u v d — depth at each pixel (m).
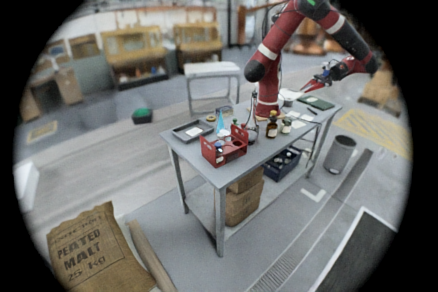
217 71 2.725
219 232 1.044
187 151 0.938
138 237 1.311
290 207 1.623
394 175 1.850
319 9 0.538
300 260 1.333
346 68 0.749
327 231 1.402
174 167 1.243
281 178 1.606
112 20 4.135
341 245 1.289
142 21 4.610
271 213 1.583
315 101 1.411
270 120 0.958
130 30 4.166
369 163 2.052
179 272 1.213
